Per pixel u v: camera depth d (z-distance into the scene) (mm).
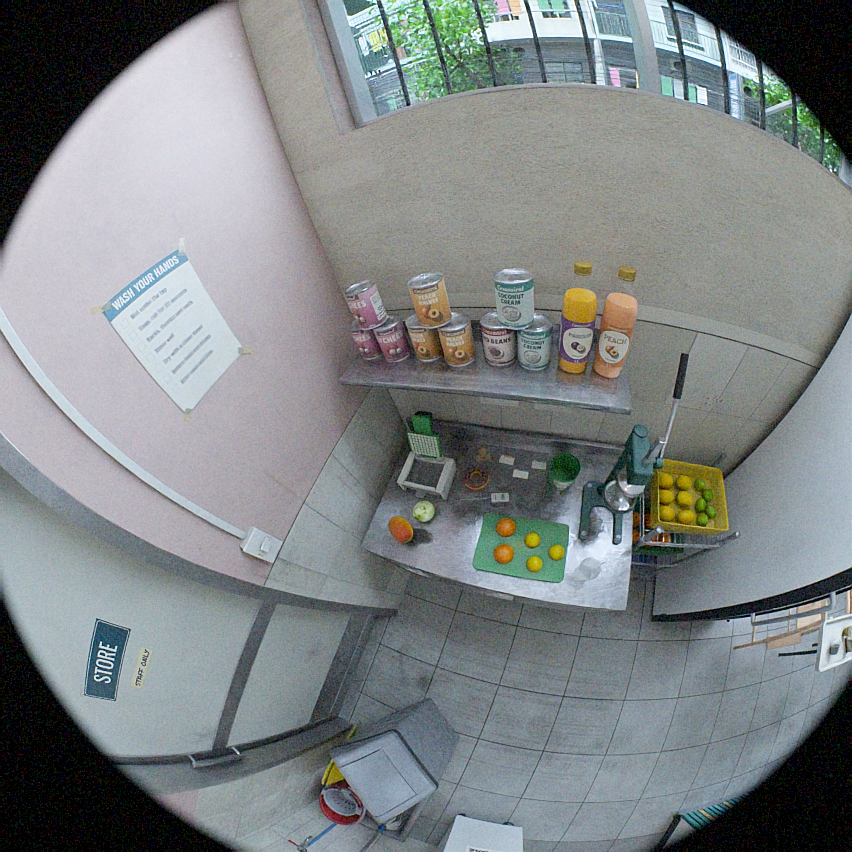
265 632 711
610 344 523
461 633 1383
